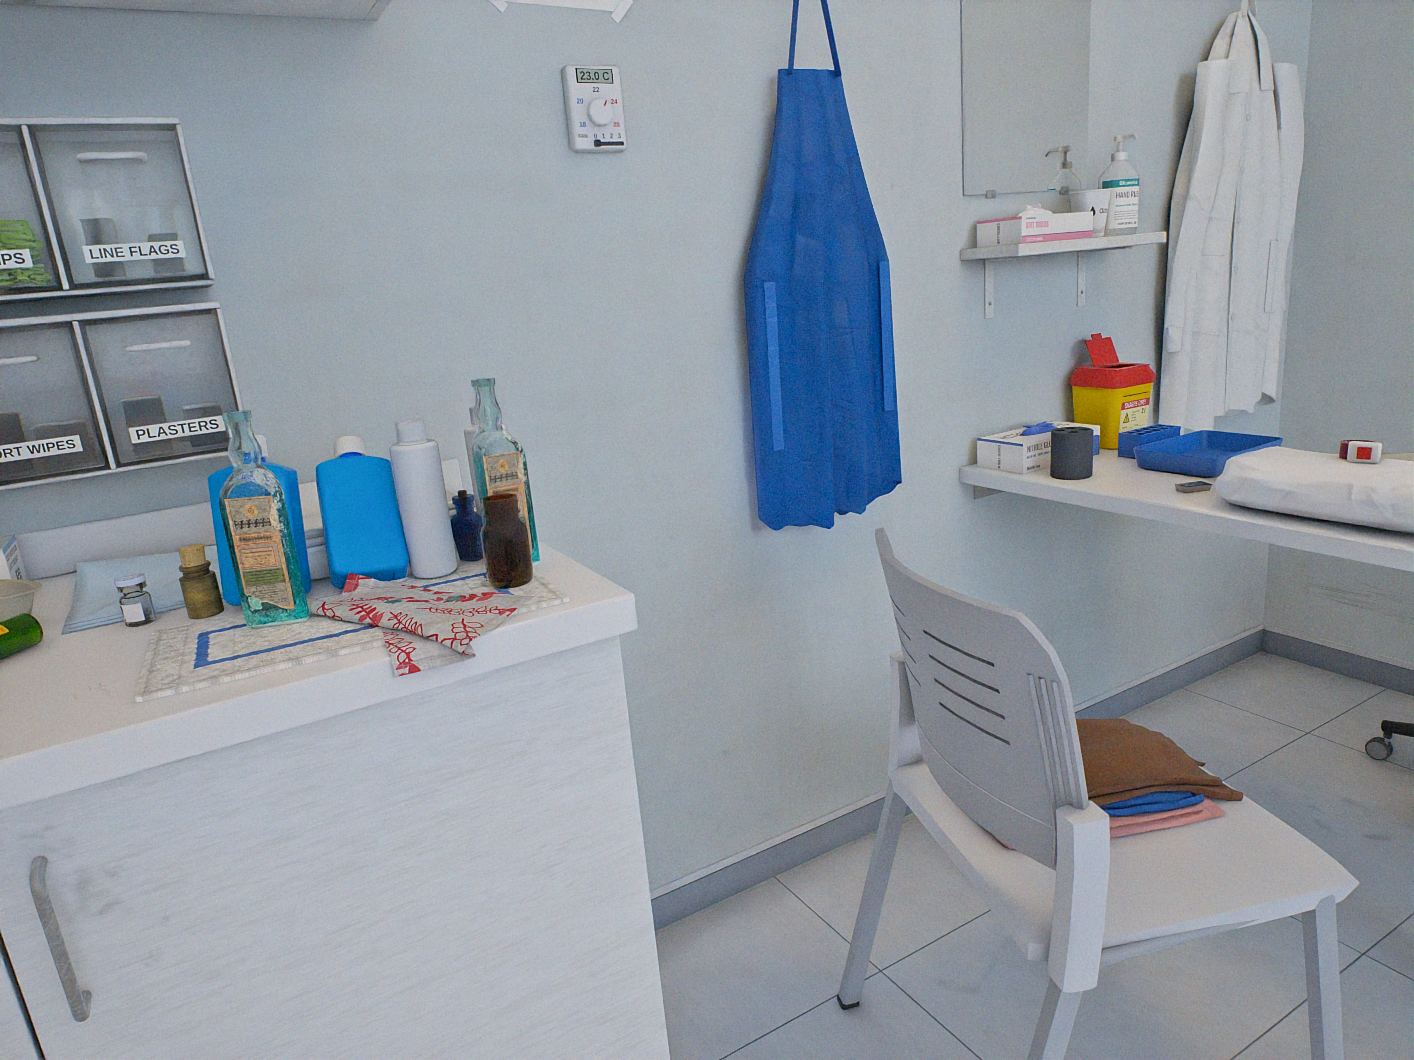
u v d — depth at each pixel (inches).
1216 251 83.98
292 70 47.64
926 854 76.21
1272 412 99.31
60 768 27.51
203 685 30.71
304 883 32.89
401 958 35.34
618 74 55.41
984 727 42.08
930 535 77.08
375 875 34.17
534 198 55.18
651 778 67.59
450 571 39.96
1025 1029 58.29
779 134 60.18
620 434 61.02
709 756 69.89
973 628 39.94
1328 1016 45.19
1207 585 99.39
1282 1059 54.52
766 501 64.97
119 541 47.34
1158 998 59.73
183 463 48.60
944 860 75.25
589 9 54.65
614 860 39.44
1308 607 101.79
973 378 76.10
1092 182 78.70
